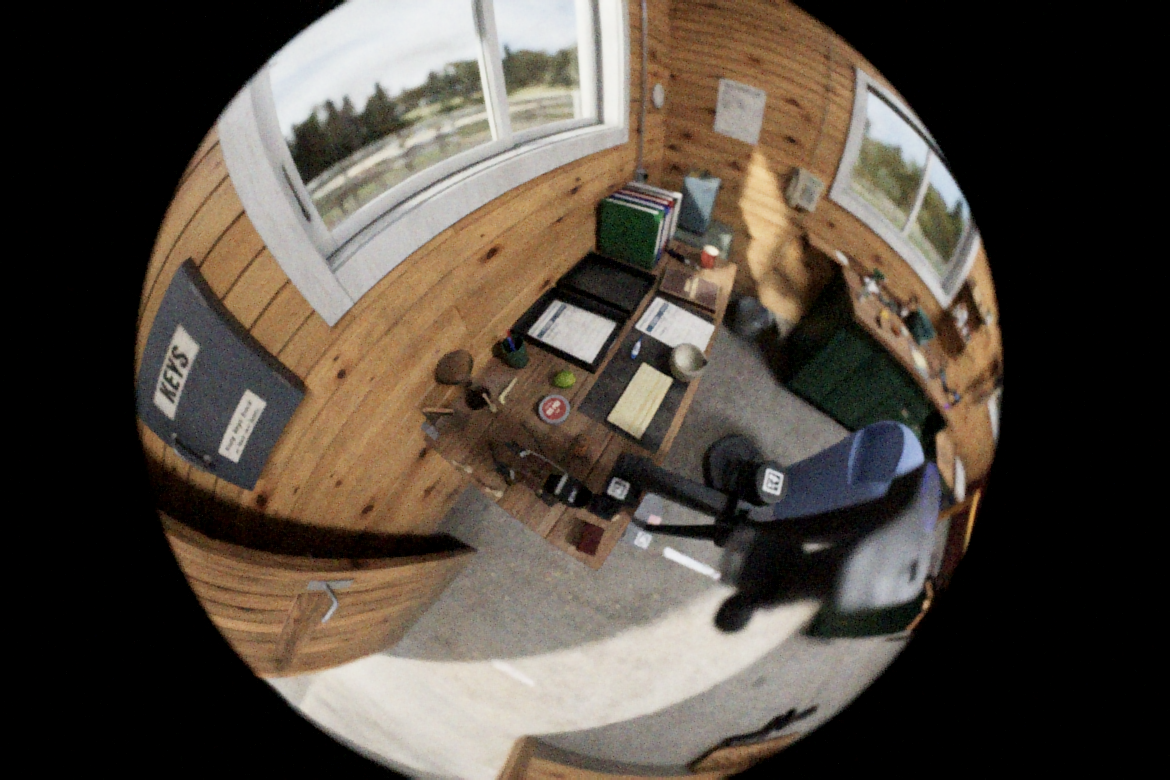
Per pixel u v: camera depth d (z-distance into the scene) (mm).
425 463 873
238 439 201
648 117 955
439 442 794
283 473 358
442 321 679
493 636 953
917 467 75
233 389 186
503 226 690
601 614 1021
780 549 137
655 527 969
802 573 93
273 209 177
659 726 489
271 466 323
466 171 515
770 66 411
